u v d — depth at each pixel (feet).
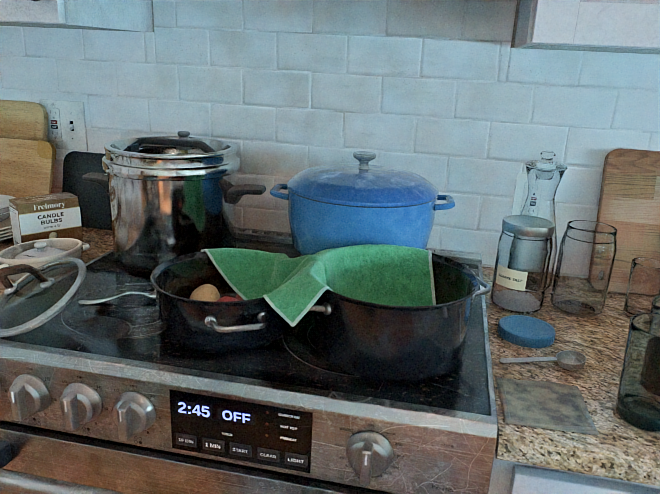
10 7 3.287
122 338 2.770
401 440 2.310
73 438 2.709
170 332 2.699
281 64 4.096
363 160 3.459
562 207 3.994
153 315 3.023
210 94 4.270
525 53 3.751
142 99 4.396
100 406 2.557
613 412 2.501
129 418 2.452
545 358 2.852
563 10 2.722
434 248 4.198
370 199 3.135
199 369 2.534
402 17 3.839
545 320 3.374
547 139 3.882
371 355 2.454
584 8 2.701
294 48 4.045
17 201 3.911
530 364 2.869
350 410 2.327
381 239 3.209
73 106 4.511
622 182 3.755
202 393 2.443
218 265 3.150
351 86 4.042
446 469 2.308
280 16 3.999
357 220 3.159
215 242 3.672
